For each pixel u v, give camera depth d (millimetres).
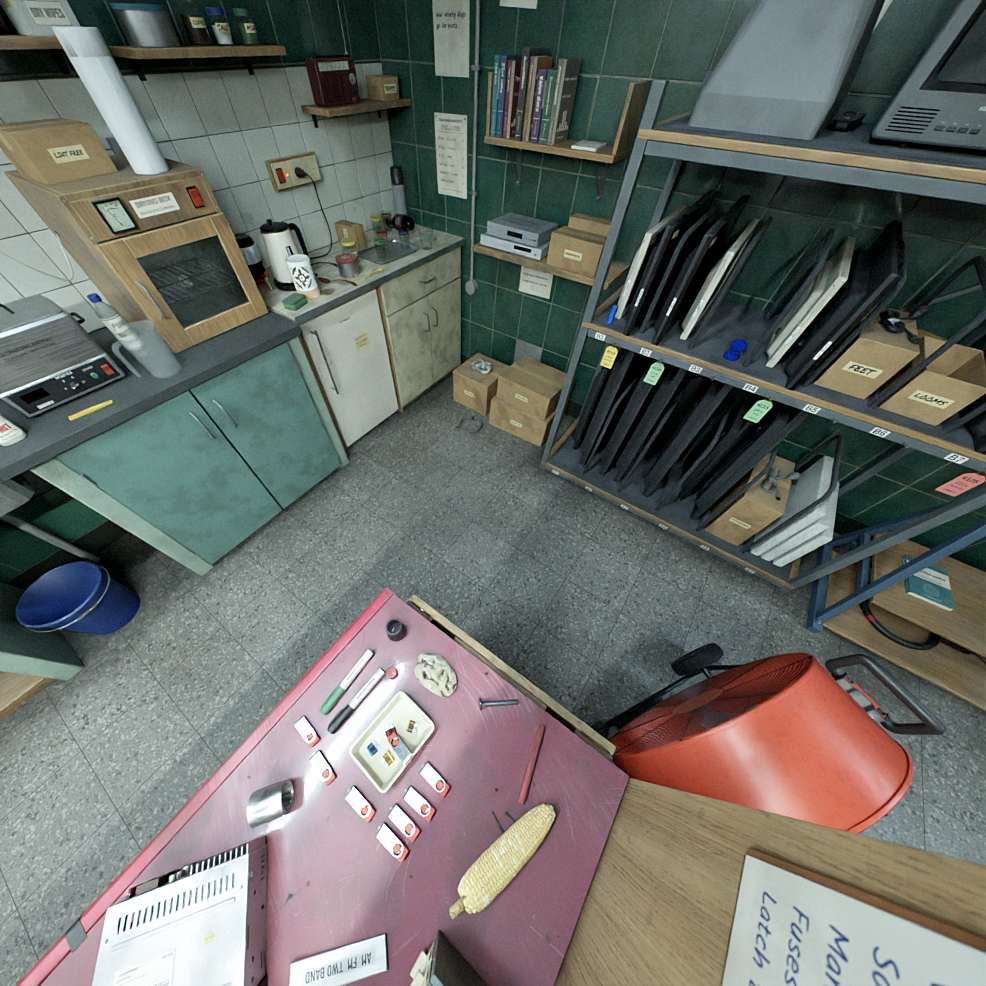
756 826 319
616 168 1427
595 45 1243
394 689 645
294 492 1863
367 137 1784
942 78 729
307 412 1669
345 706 628
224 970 415
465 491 2009
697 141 892
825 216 1195
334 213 1841
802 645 1530
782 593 1671
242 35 1213
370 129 1777
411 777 570
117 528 1765
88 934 467
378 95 1637
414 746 592
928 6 880
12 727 1311
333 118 1625
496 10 1329
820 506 1415
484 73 1472
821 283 1075
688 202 1369
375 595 1635
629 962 363
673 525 1809
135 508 1269
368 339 1849
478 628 1552
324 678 654
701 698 1022
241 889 454
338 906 485
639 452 2117
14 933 1017
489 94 1378
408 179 1971
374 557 1752
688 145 906
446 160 1785
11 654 1202
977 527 1134
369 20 1552
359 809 538
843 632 1526
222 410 1308
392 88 1637
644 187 1415
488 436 2282
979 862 1135
